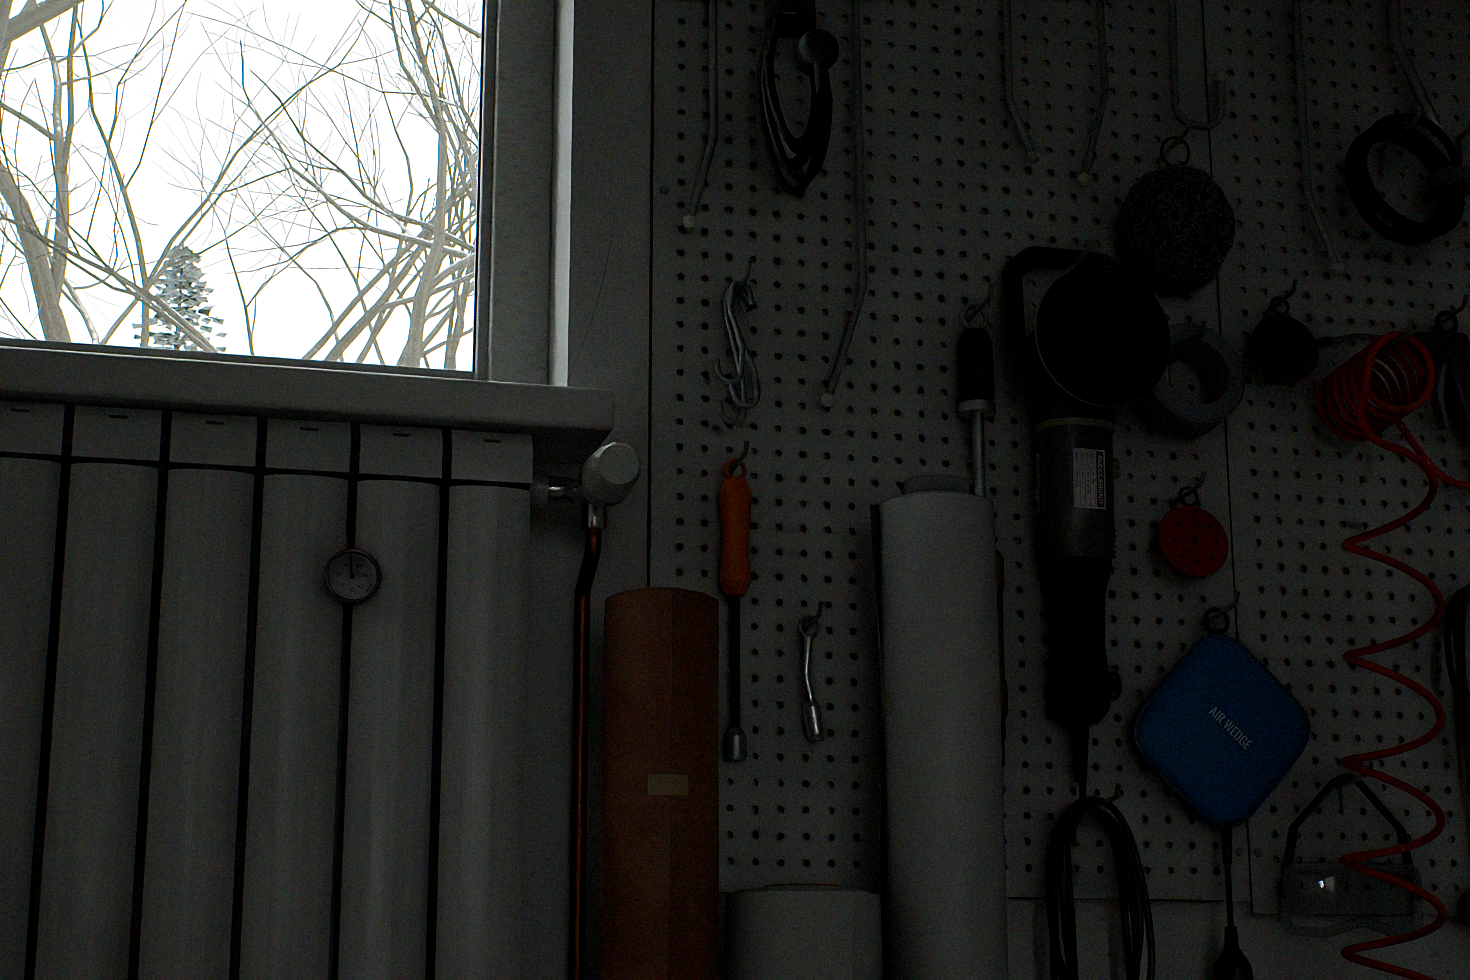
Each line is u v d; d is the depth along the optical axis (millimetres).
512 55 2382
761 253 2263
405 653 1970
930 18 2374
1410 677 2336
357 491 2004
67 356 1946
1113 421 2250
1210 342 2300
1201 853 2232
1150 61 2430
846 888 1975
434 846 2028
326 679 1951
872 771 2166
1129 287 2222
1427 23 2533
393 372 2280
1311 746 2289
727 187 2293
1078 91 2399
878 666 2192
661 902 1914
